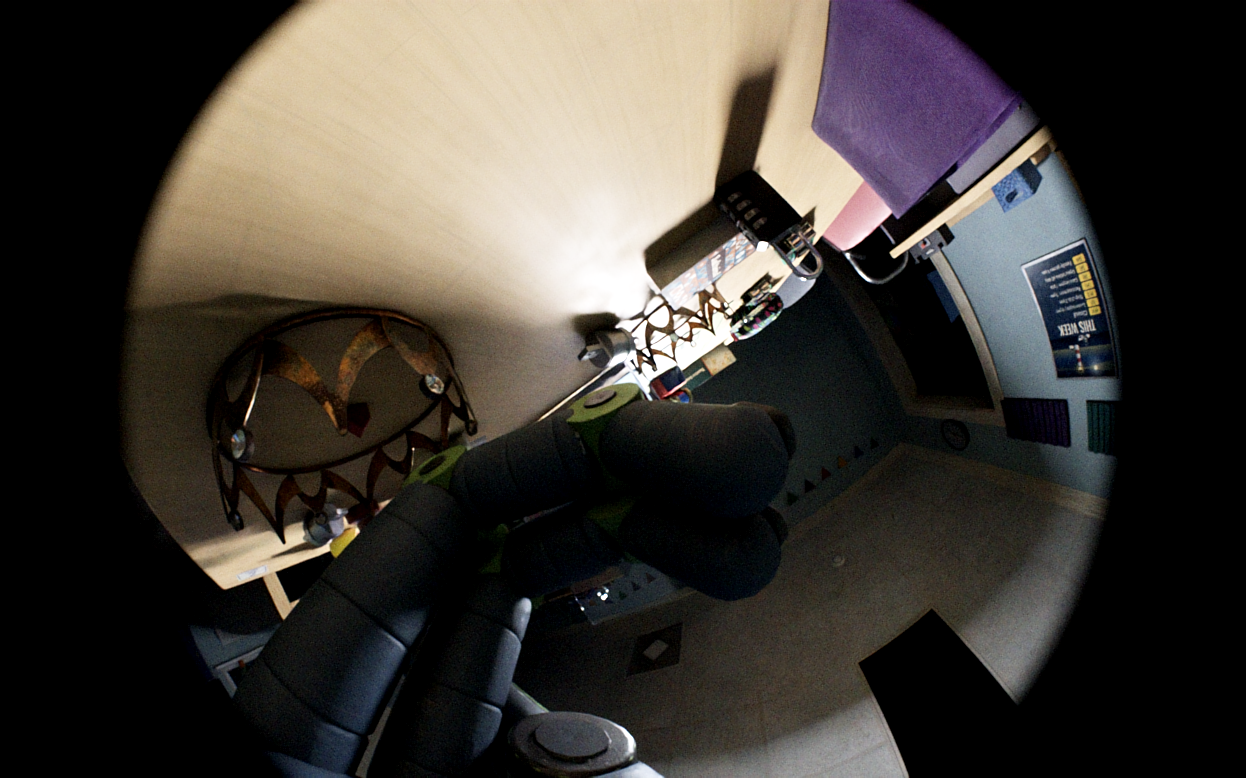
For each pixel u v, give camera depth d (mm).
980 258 565
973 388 1585
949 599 629
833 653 992
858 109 55
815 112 80
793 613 1541
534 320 149
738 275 306
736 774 553
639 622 2603
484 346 140
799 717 725
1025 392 500
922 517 1289
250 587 801
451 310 100
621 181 90
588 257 126
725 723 953
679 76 52
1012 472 652
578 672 2135
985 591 433
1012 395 612
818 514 2353
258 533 90
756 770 526
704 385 2665
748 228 121
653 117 66
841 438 2325
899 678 517
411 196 50
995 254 456
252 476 64
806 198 187
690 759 777
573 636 2902
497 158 56
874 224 367
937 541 1012
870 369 2189
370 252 55
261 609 786
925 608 734
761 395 2533
